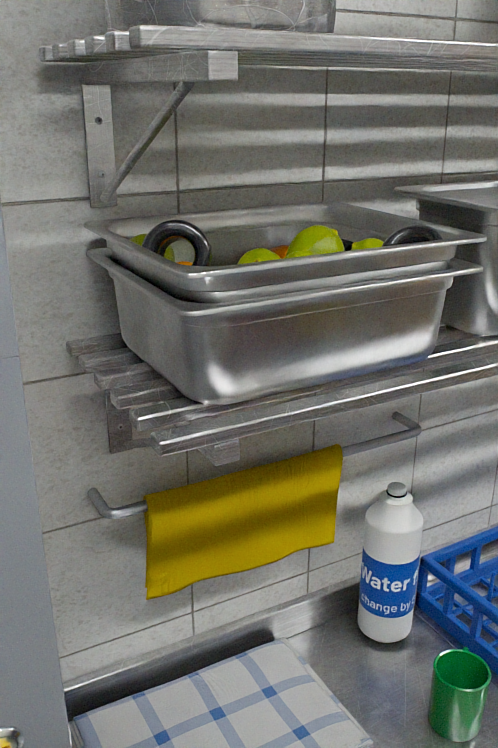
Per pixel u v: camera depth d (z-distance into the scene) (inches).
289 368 25.27
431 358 29.74
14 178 28.78
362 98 35.35
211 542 36.15
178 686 39.59
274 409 24.64
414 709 39.43
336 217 34.26
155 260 22.97
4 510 14.04
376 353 27.08
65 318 31.75
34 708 15.97
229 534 36.46
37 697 15.91
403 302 26.75
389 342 27.19
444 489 48.42
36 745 16.34
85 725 36.87
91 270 31.61
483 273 30.52
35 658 15.54
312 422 40.73
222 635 41.83
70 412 33.36
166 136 31.24
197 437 22.91
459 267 27.32
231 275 22.60
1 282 12.58
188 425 23.45
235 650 42.77
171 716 37.67
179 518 34.48
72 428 33.67
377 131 36.41
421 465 46.47
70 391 33.01
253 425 23.83
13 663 15.30
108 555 37.01
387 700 40.03
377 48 21.40
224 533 36.32
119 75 25.03
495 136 40.33
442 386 27.64
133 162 26.51
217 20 21.02
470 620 46.14
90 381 33.33
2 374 13.13
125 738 36.28
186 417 24.88
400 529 40.75
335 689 40.80
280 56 22.80
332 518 39.88
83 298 31.85
